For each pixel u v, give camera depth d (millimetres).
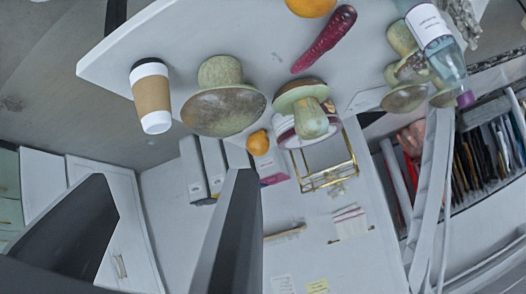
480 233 6443
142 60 407
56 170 1979
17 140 1599
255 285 55
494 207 6447
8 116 1302
